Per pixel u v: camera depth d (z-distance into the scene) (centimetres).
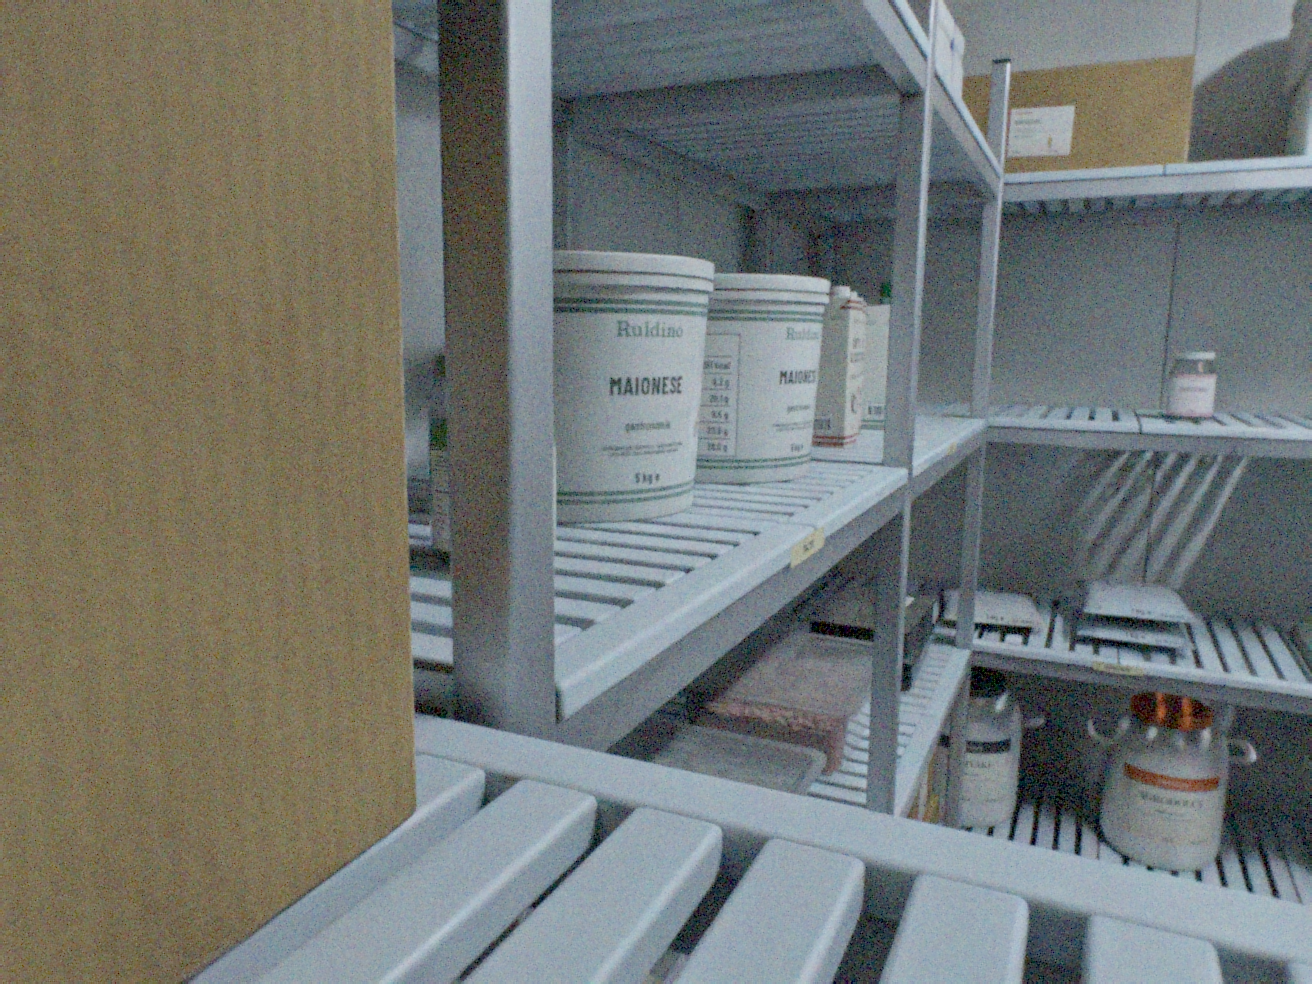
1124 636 180.2
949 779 186.0
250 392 20.0
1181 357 172.0
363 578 23.7
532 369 33.6
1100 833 199.2
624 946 21.3
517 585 33.8
